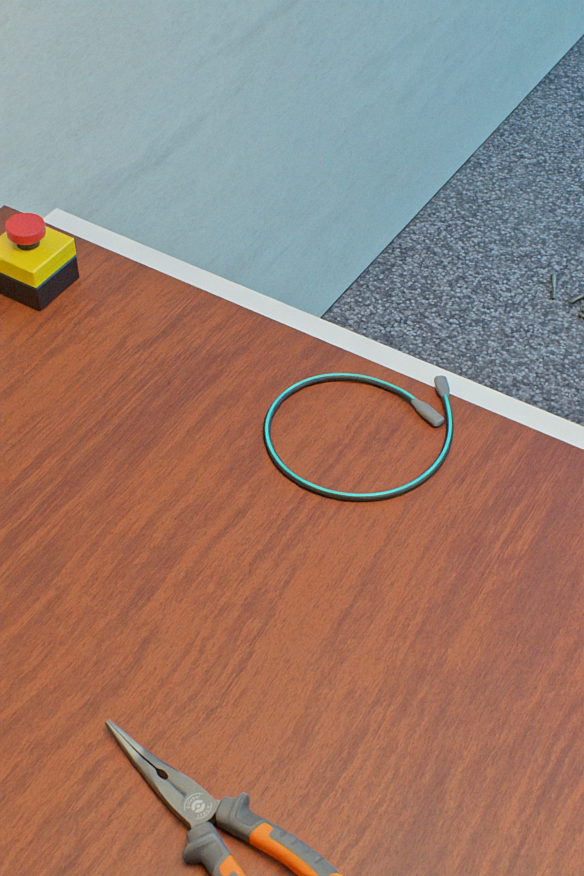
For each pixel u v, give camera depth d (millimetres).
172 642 997
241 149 2018
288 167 2192
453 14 2570
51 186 1618
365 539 1073
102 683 970
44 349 1238
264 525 1082
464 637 1004
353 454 1143
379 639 1001
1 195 1538
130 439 1153
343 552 1063
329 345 1247
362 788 911
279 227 2259
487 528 1083
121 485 1113
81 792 907
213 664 983
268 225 2216
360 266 2691
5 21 1424
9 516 1086
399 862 873
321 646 996
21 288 1267
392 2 2292
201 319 1273
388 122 2502
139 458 1136
